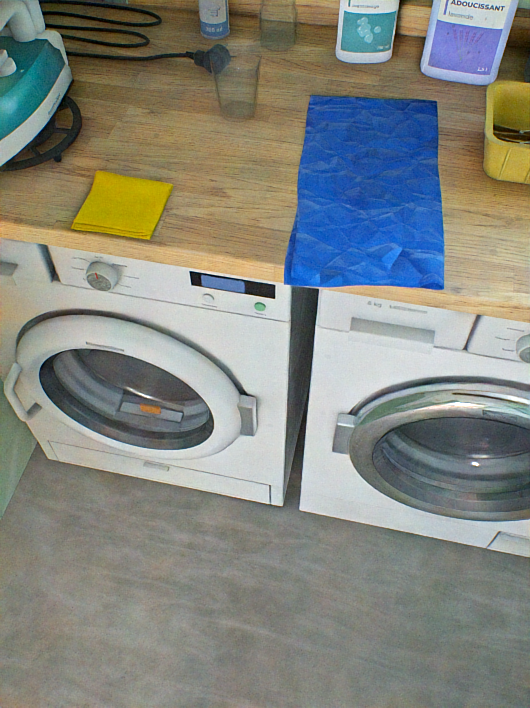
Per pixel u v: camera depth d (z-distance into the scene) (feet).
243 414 4.022
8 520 5.251
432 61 3.549
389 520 5.020
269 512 5.288
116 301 3.543
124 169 3.180
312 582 4.969
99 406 4.646
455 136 3.327
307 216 2.979
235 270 2.897
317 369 3.646
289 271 2.796
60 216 2.992
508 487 4.300
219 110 3.454
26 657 4.666
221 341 3.629
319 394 3.839
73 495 5.374
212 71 3.603
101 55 3.718
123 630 4.771
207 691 4.543
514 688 4.552
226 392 3.849
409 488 4.322
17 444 5.319
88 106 3.474
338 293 3.101
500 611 4.848
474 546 5.129
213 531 5.198
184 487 5.414
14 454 5.299
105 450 5.095
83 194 3.077
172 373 3.735
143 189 3.044
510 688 4.552
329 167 3.178
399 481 4.285
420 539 5.161
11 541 5.152
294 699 4.514
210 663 4.645
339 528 5.212
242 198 3.061
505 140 3.246
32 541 5.152
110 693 4.534
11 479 5.319
